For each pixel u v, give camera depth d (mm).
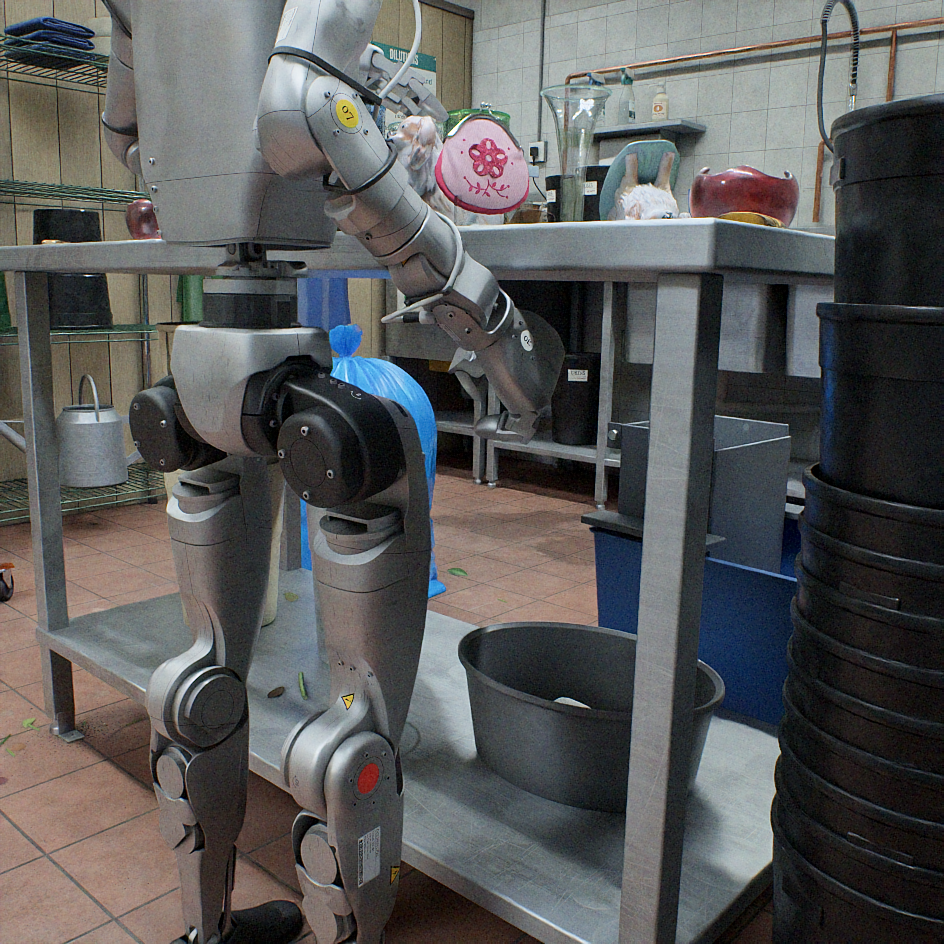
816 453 3452
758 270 746
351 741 863
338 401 811
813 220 3397
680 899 944
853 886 707
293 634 1649
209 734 1014
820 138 3388
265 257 877
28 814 1420
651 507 774
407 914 1216
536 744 1113
